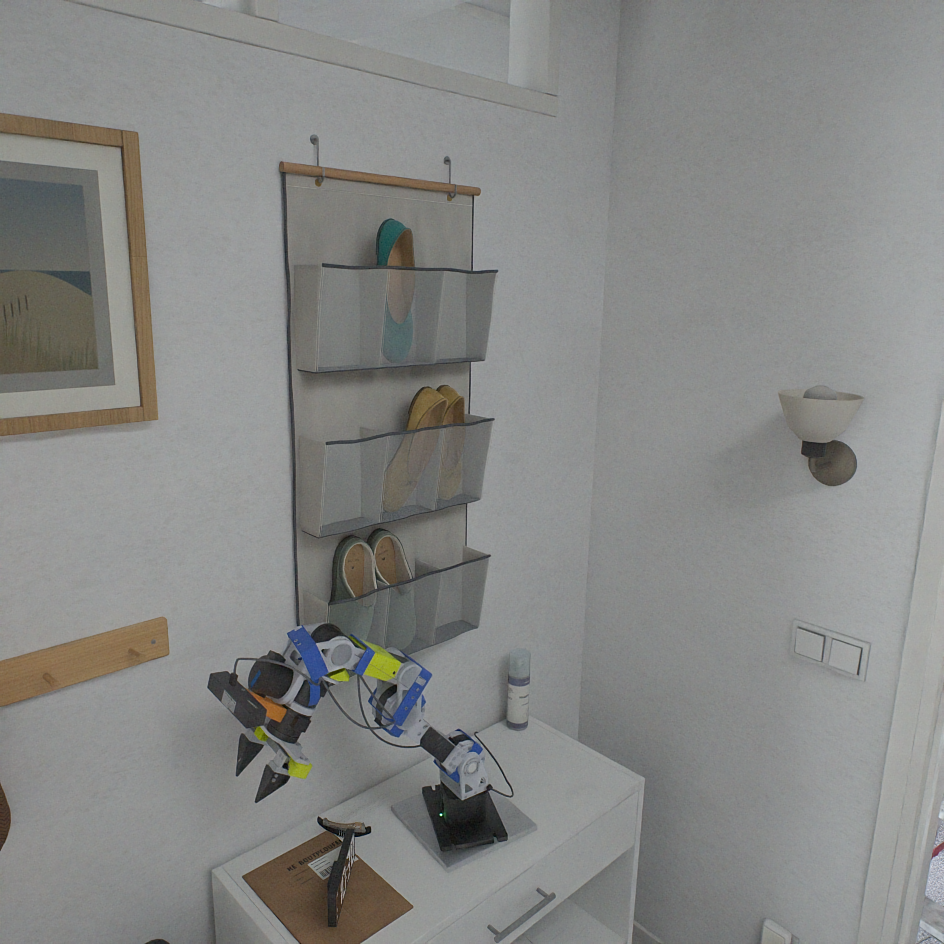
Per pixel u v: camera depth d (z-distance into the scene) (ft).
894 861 5.102
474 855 4.650
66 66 3.356
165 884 4.407
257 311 4.165
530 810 5.116
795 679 5.437
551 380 5.905
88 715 3.930
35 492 3.575
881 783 5.104
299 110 4.123
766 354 5.257
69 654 3.758
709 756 6.041
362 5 8.241
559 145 5.510
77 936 4.102
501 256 5.318
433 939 4.191
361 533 4.883
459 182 4.951
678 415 5.814
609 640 6.603
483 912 4.457
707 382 5.603
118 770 4.092
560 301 5.814
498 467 5.675
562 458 6.164
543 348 5.778
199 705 4.351
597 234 5.967
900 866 5.078
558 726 6.793
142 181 3.651
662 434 5.938
